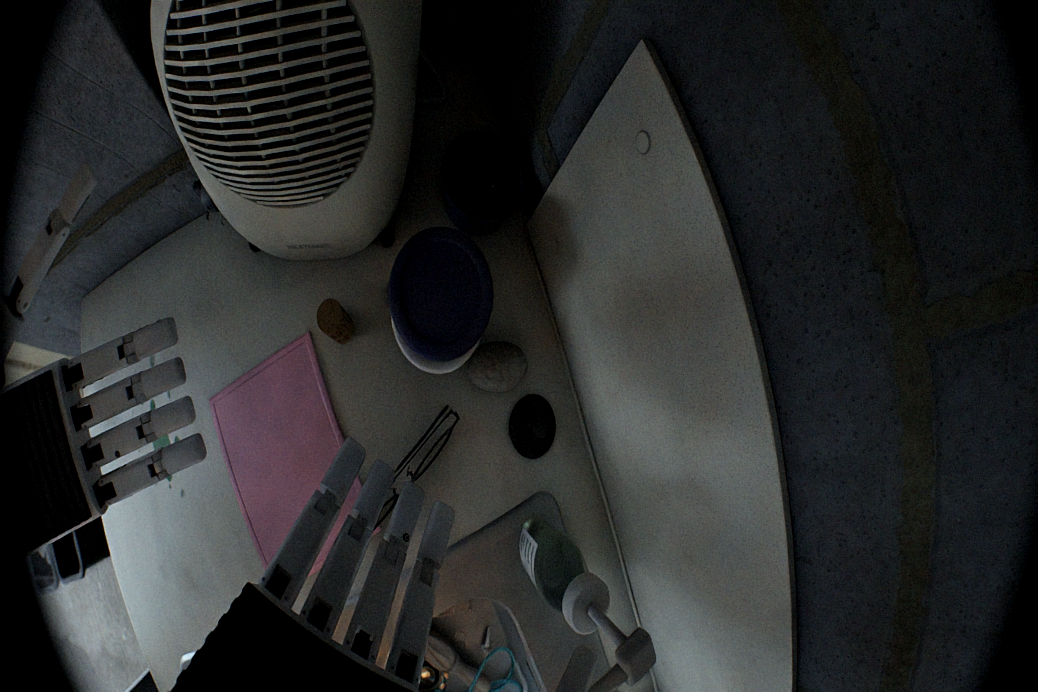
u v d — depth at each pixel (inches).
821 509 4.54
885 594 2.94
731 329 5.80
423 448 10.66
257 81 4.26
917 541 2.43
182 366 4.41
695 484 7.70
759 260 5.23
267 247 8.68
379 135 7.11
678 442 8.07
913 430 2.66
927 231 2.15
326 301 8.60
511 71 11.99
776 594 5.37
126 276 6.23
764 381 5.31
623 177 7.64
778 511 5.25
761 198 4.86
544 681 10.42
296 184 6.59
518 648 13.06
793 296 4.69
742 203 5.27
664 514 9.29
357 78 5.60
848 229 3.42
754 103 4.39
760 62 4.00
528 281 13.29
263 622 2.32
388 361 10.69
